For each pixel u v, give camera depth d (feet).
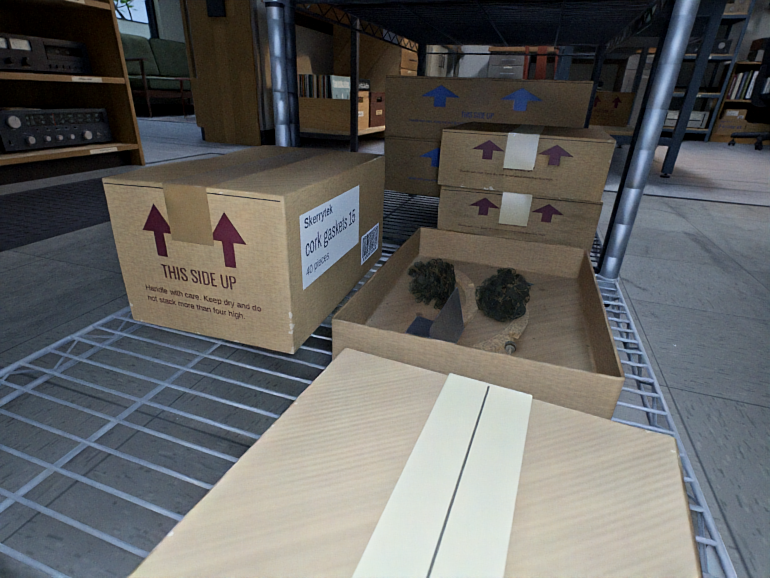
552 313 1.707
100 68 6.175
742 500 1.408
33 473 1.400
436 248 2.223
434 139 3.454
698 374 2.057
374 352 1.280
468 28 3.488
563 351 1.452
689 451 1.598
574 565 0.510
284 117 2.333
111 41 5.939
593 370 1.355
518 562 0.508
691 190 6.468
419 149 3.507
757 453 1.602
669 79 1.711
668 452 0.670
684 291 2.964
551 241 2.406
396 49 10.476
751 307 2.768
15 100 6.445
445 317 1.326
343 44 10.836
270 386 1.853
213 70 8.974
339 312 1.329
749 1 14.343
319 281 1.497
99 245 3.357
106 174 5.909
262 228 1.227
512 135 2.243
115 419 1.095
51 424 1.601
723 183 7.164
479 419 0.717
